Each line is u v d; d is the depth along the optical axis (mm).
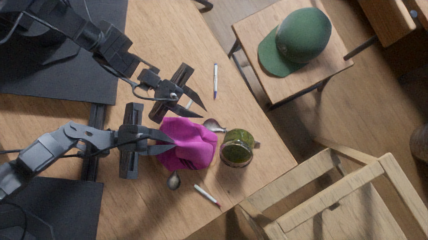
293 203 1624
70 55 879
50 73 885
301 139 1647
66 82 883
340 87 1666
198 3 1699
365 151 1643
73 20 606
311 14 1119
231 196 896
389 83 1667
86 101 879
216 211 893
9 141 908
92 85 882
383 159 894
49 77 884
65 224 856
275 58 1195
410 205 884
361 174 891
